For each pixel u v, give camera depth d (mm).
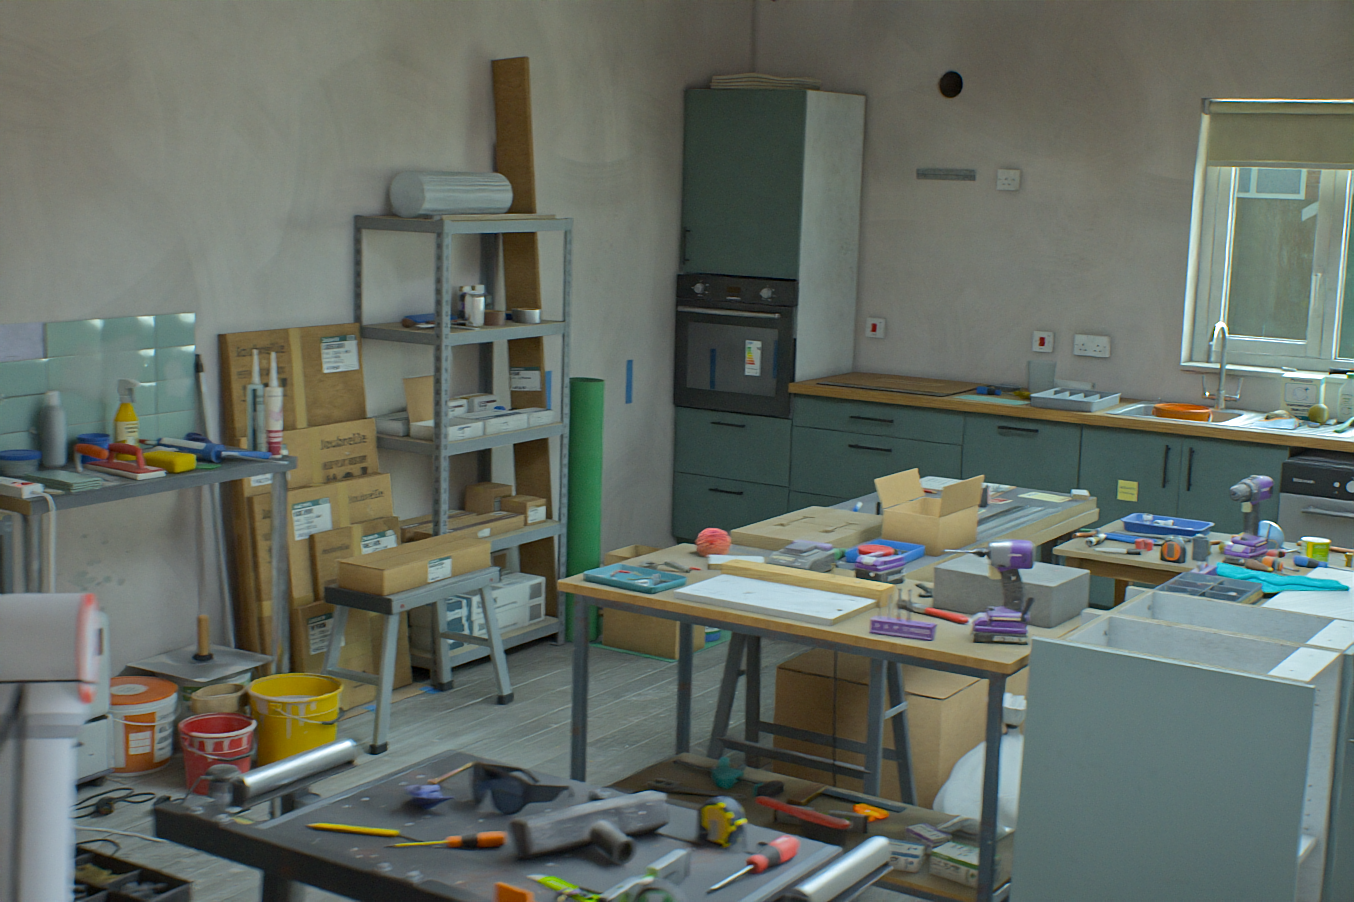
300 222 6151
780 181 7834
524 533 6729
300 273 6177
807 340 7980
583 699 4534
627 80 7669
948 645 3991
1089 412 7220
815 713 5396
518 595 6819
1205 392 7419
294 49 6042
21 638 1867
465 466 7038
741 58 8417
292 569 5979
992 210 7946
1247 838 3657
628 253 7815
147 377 5657
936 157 8058
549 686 6463
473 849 2848
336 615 5807
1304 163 7271
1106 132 7636
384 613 5677
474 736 5885
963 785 4999
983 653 3934
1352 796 4000
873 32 8152
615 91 7604
